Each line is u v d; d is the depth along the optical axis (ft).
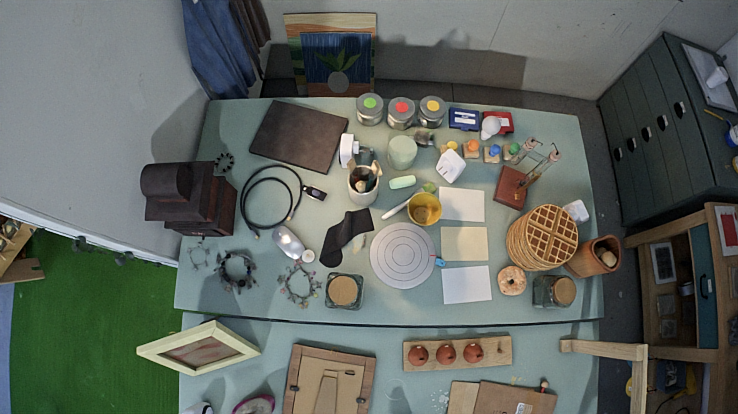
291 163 3.504
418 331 3.248
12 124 1.295
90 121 1.986
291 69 6.919
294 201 3.445
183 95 3.298
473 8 5.100
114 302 5.820
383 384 3.106
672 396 4.656
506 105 7.069
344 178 3.515
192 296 3.169
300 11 5.331
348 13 5.329
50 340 5.511
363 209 3.418
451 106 3.764
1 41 1.084
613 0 4.321
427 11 5.270
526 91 7.191
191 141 3.583
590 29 5.084
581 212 3.039
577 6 4.649
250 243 3.324
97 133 2.079
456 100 7.075
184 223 2.872
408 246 2.983
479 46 6.003
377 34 5.889
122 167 2.422
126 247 2.521
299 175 3.522
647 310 5.329
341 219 3.397
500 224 3.393
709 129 3.943
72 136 1.822
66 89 1.697
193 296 3.169
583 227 3.387
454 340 3.173
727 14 3.629
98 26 1.870
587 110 7.106
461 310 3.161
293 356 3.109
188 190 2.583
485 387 3.056
